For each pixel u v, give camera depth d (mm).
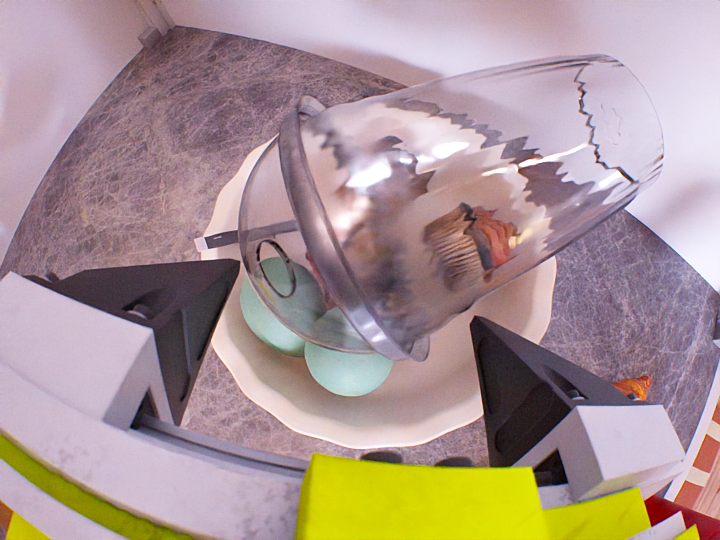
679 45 115
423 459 255
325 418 221
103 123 390
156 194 342
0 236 338
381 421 222
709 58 102
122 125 381
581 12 154
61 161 386
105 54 373
